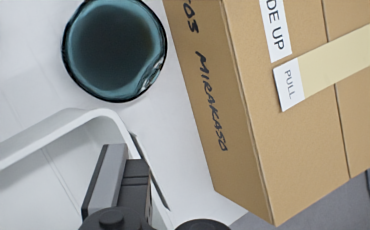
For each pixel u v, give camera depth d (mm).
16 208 301
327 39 314
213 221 90
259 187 315
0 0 277
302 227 1782
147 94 338
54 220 315
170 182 362
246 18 275
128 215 93
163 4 330
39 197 307
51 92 302
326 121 326
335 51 316
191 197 375
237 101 295
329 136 331
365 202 1950
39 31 291
